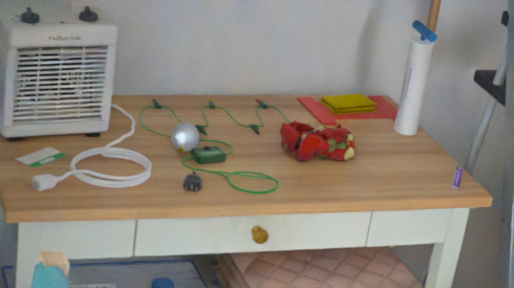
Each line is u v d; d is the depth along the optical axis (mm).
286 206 2315
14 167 2303
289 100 2804
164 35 2708
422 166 2559
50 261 1613
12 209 2149
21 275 2237
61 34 2339
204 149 2445
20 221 2154
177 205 2250
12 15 2359
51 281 1573
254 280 2623
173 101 2708
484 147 3117
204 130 2560
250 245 2370
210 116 2657
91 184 2282
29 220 2159
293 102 2796
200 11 2710
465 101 3036
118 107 2621
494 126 3098
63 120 2422
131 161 2397
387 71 2927
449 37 2940
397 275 2710
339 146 2517
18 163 2321
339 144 2517
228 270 2774
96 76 2412
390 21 2870
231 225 2336
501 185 3189
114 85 2723
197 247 2334
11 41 2304
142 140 2495
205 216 2269
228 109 2707
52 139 2442
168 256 2961
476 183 2515
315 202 2336
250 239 2364
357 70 2900
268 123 2663
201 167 2413
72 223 2230
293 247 2404
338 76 2891
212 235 2333
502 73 2596
